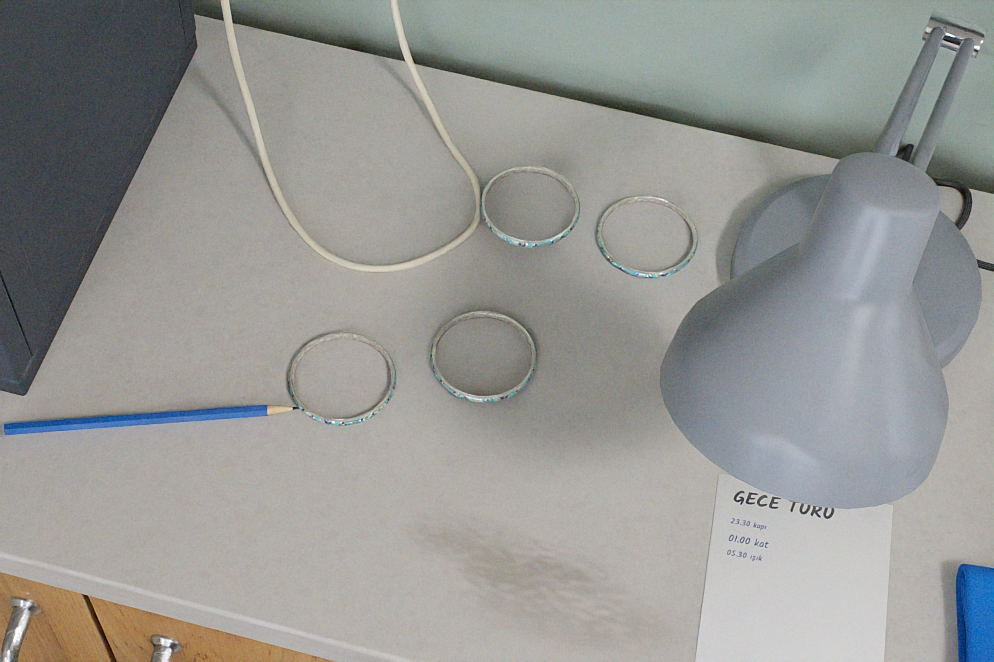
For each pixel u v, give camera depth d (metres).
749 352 0.714
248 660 0.985
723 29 1.046
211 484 0.944
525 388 0.988
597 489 0.952
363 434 0.966
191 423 0.965
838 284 0.696
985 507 0.956
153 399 0.973
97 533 0.924
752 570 0.927
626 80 1.109
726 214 1.067
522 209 1.063
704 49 1.065
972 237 1.065
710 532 0.940
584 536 0.935
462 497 0.946
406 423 0.971
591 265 1.040
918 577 0.930
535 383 0.990
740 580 0.923
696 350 0.736
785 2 1.013
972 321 1.005
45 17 0.869
